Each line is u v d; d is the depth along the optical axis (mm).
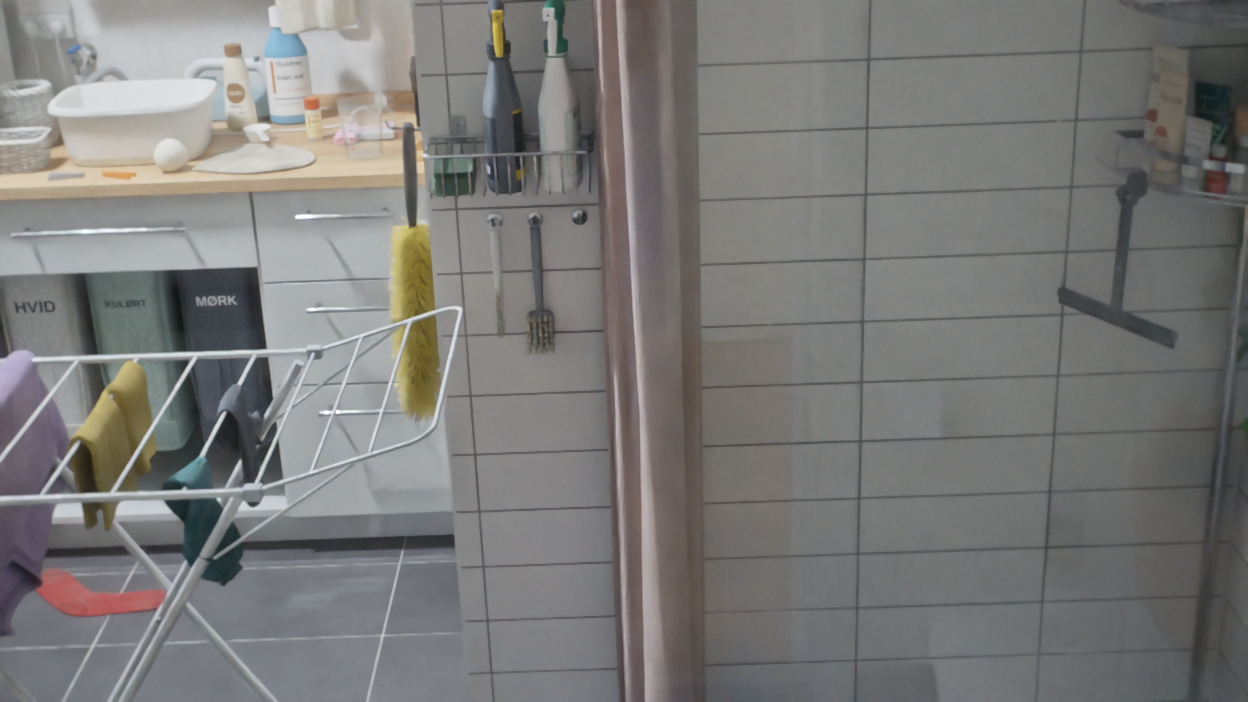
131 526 3827
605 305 2426
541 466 2613
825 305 2515
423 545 3798
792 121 2408
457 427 2587
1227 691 2712
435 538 3827
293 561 3750
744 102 2396
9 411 2399
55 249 3491
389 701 3219
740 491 2633
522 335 2529
